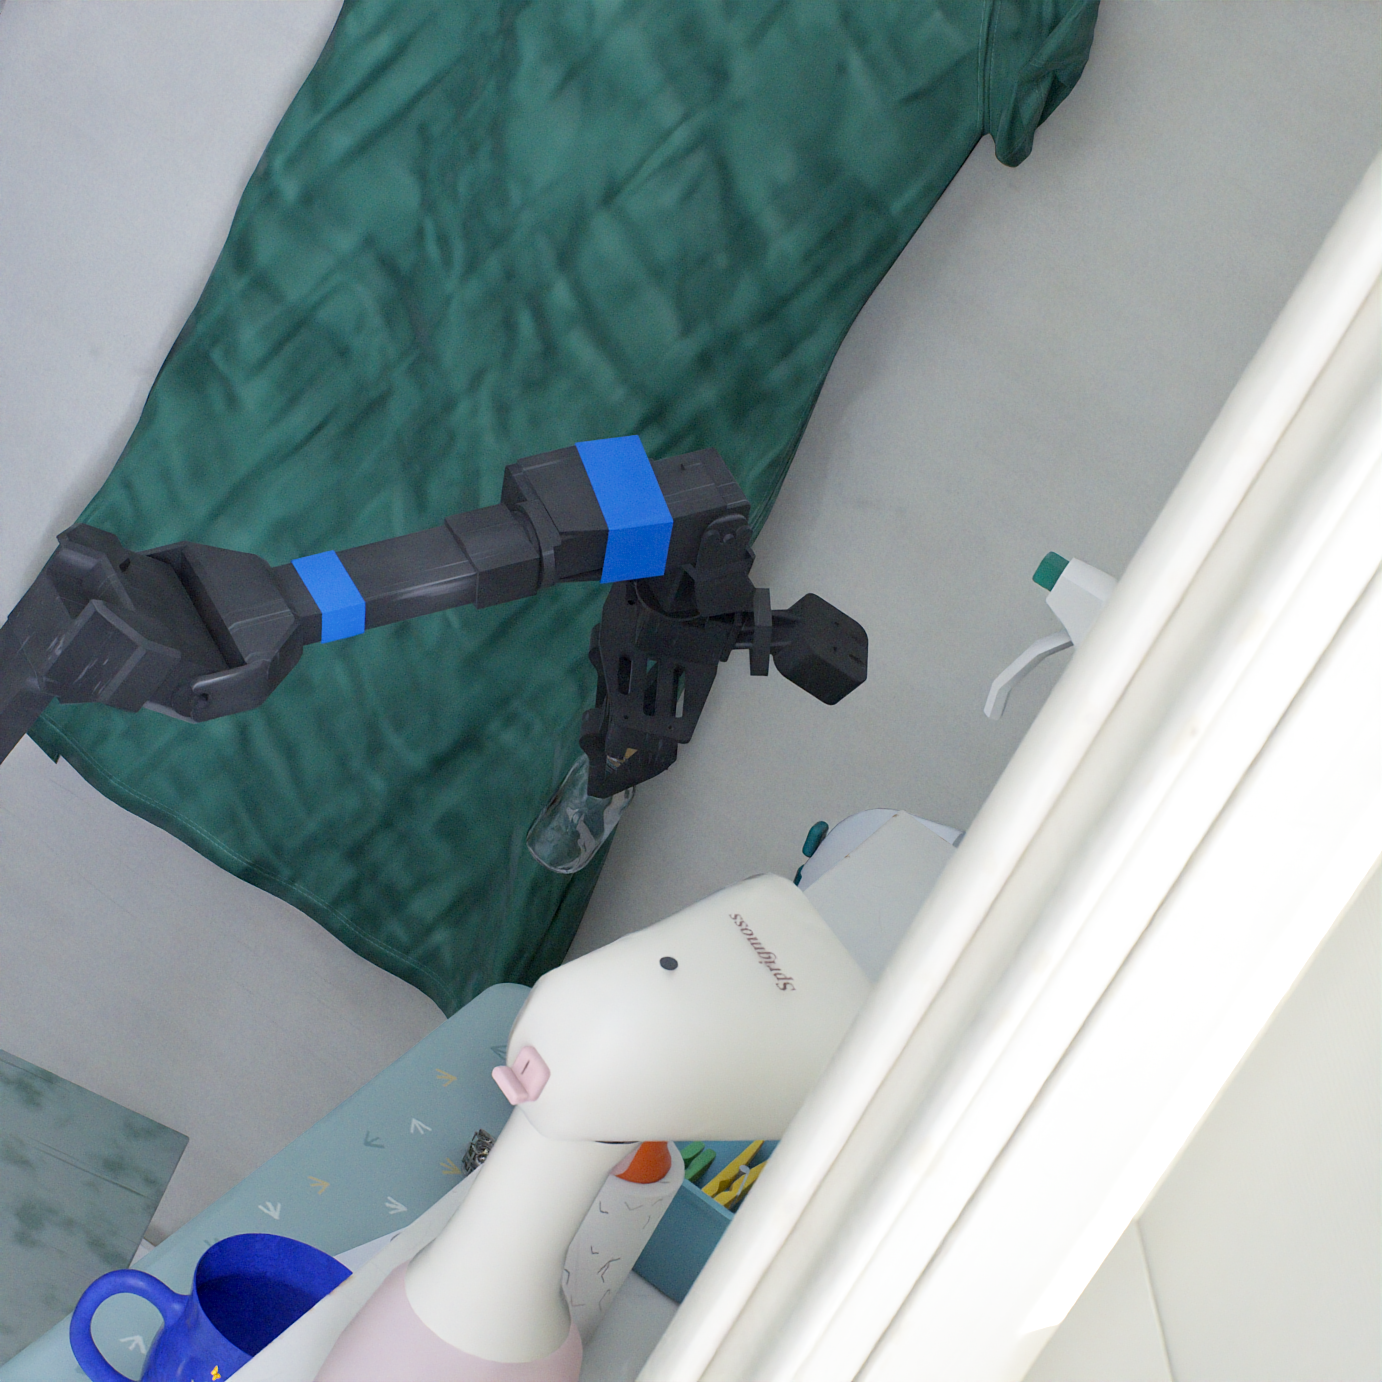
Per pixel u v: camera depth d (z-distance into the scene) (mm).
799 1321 993
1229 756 890
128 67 2734
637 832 2761
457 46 2538
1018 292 2497
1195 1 2383
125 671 1931
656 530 2064
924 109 2388
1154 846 904
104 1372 1980
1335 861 907
